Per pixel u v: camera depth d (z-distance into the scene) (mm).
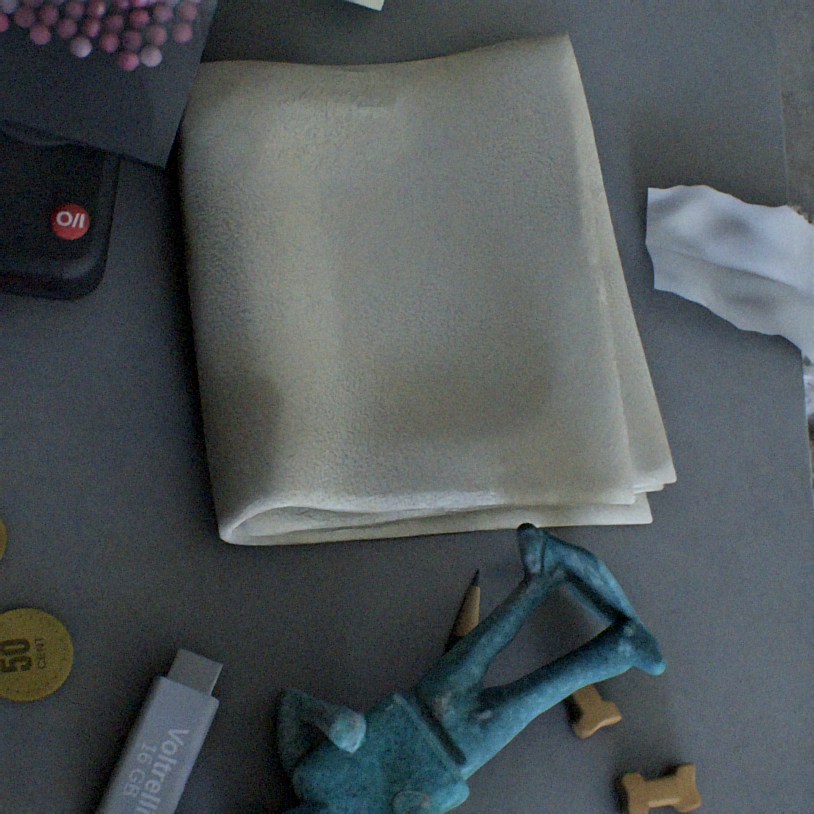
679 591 512
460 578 502
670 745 496
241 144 518
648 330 539
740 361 541
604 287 522
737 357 541
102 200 504
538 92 542
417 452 497
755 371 541
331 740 461
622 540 515
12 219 496
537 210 529
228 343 496
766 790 496
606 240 535
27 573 482
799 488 530
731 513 523
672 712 499
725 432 532
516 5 571
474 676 474
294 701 470
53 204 500
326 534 496
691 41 578
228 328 498
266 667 484
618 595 476
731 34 582
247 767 474
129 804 457
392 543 502
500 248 525
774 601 516
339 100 534
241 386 491
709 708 502
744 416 535
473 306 520
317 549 498
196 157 517
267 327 498
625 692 499
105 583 485
